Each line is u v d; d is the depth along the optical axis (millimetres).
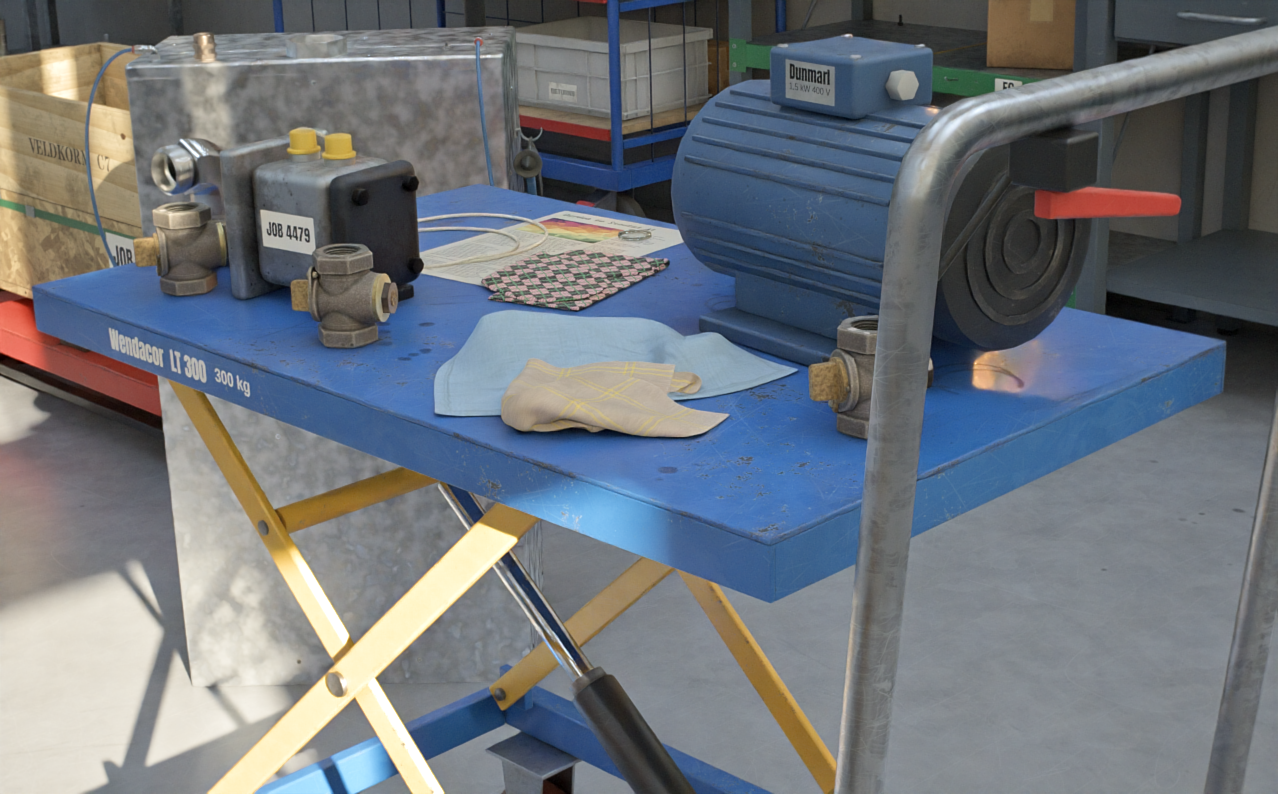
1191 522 3079
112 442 3561
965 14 4334
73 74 4057
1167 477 3262
